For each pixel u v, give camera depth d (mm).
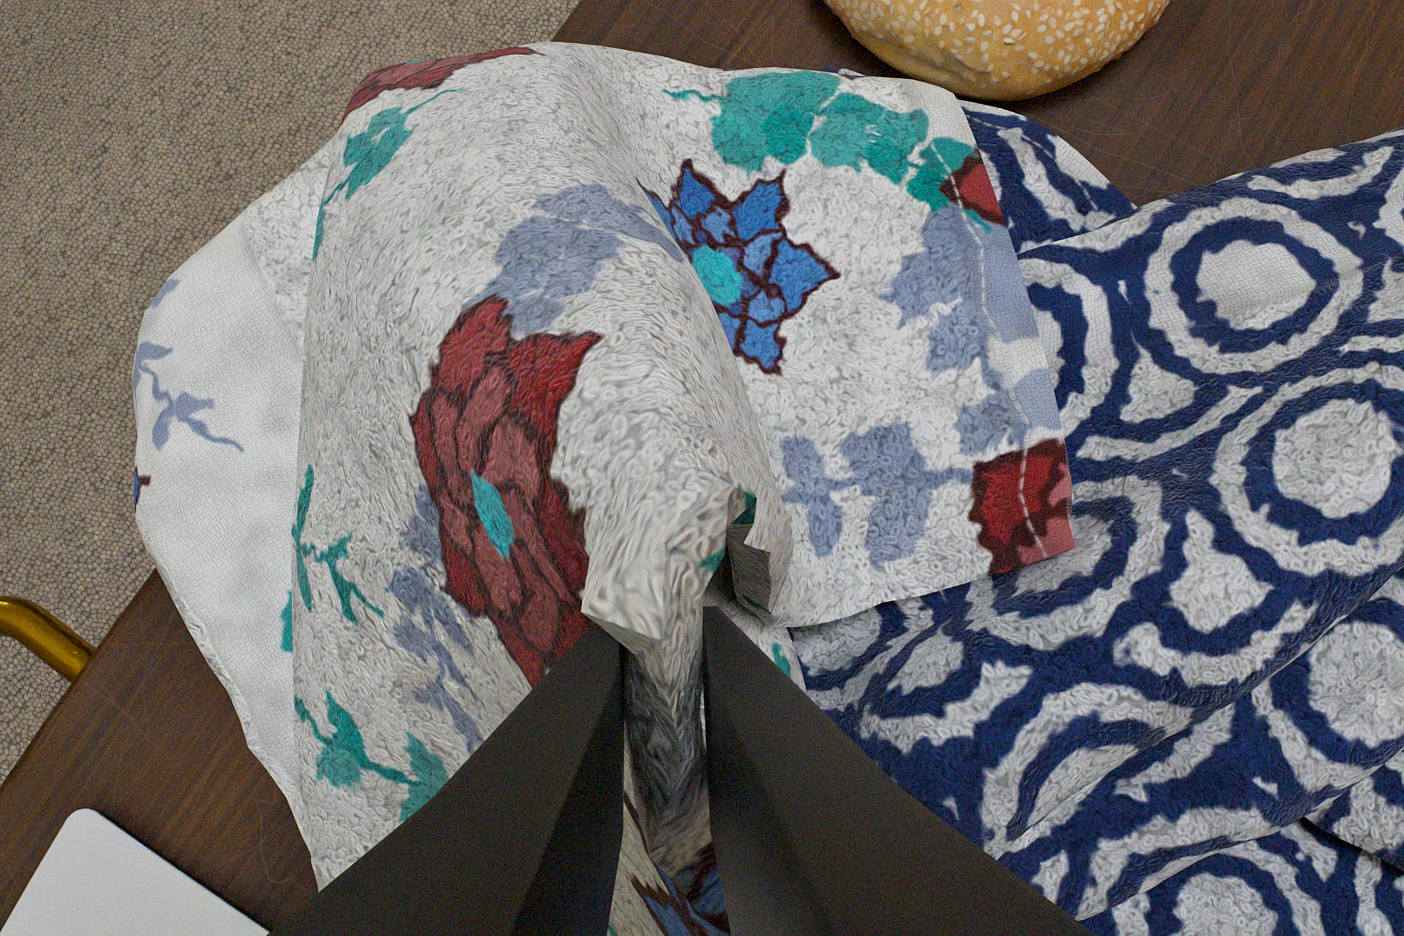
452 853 82
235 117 884
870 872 79
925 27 248
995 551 212
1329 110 265
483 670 166
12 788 245
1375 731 197
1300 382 211
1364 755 197
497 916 75
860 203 232
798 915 82
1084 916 206
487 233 161
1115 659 194
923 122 239
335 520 188
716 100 242
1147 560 198
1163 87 267
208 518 235
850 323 224
